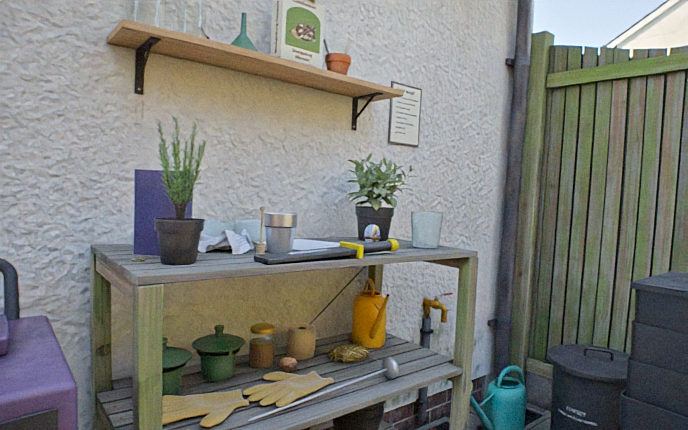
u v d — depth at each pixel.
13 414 0.556
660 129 1.833
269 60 1.185
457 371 1.298
